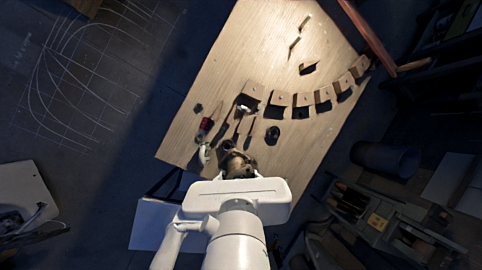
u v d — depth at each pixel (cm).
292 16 50.8
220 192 19.8
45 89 94.3
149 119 113.9
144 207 55.6
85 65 97.6
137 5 98.7
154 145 118.4
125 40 100.7
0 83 87.7
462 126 123.6
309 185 168.3
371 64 59.7
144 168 119.7
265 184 21.1
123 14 97.7
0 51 85.1
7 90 89.3
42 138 98.6
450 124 131.4
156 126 116.1
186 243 63.1
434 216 79.5
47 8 87.2
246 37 48.3
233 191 19.8
